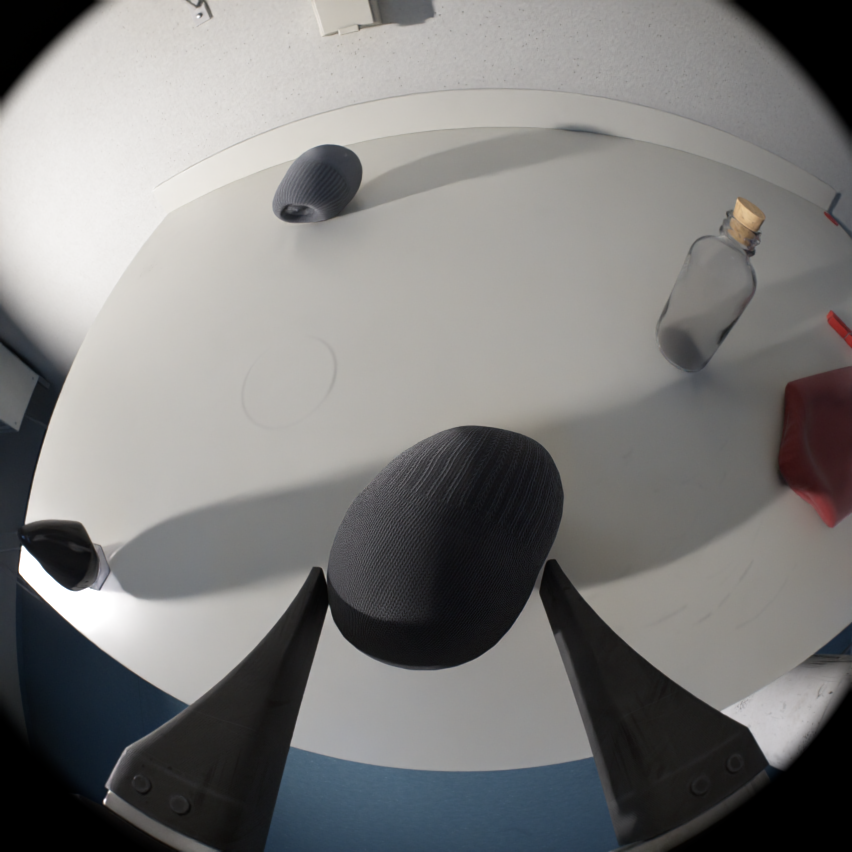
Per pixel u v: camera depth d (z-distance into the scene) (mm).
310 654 81
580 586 121
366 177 306
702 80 197
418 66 291
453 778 575
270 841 408
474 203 250
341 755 96
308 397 185
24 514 1204
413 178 288
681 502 126
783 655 67
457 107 326
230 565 147
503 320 189
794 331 149
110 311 308
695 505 123
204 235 324
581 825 374
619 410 153
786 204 235
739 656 80
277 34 223
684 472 132
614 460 143
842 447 96
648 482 135
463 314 195
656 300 180
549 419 158
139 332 260
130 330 268
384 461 162
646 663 53
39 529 105
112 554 157
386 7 206
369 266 228
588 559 126
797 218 218
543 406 161
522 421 160
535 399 164
